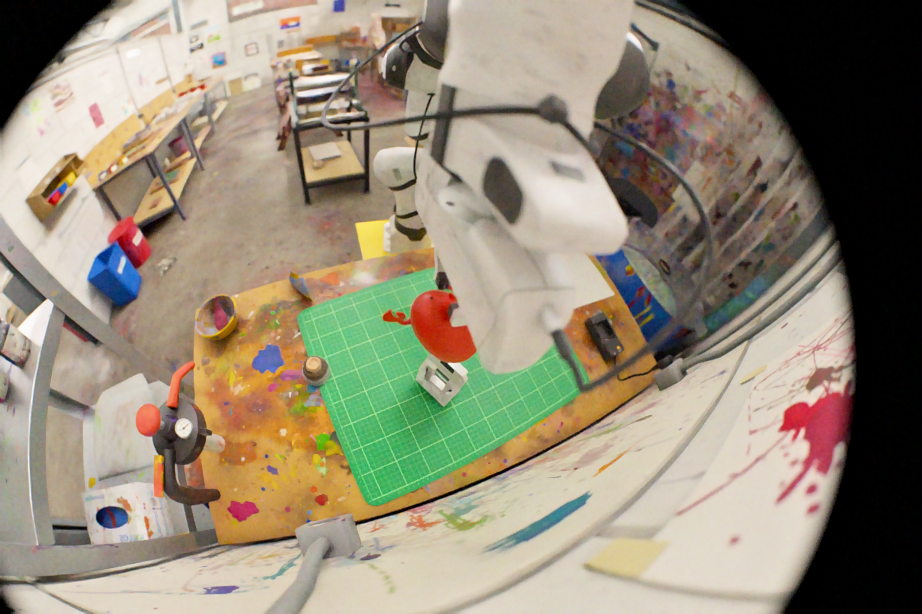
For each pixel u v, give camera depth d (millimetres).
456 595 108
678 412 209
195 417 316
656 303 706
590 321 652
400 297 662
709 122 857
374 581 160
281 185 2136
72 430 1131
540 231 90
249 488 478
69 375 1288
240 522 448
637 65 60
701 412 154
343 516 309
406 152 606
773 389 69
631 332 690
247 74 3818
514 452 540
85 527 880
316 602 135
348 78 198
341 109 3062
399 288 672
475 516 265
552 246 98
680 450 143
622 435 290
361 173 1948
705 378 244
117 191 1444
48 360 168
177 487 277
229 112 3363
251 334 606
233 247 1810
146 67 1066
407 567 175
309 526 276
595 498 153
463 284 194
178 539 352
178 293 1633
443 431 548
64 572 85
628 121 1998
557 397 589
